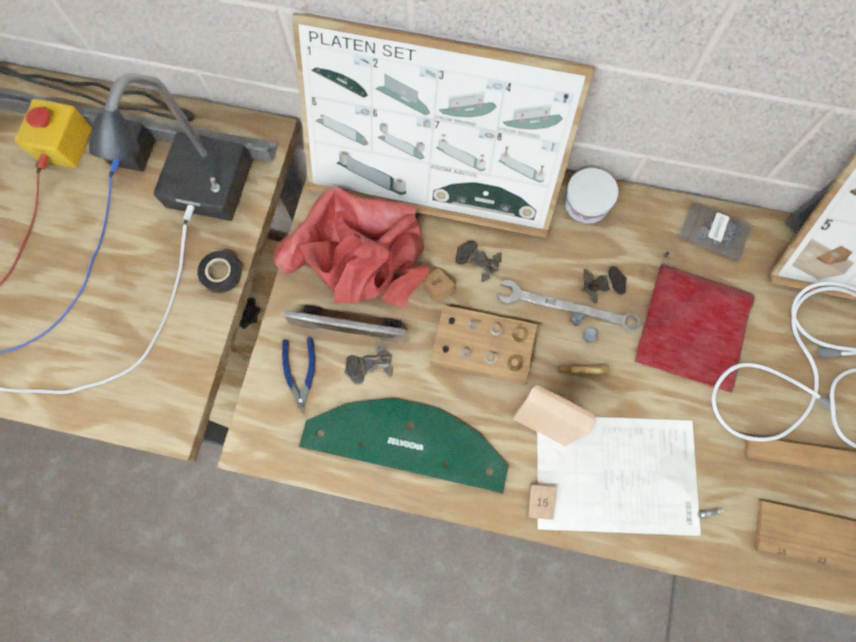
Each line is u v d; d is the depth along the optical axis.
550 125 1.000
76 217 1.191
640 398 1.088
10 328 1.133
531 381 1.098
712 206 1.184
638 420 1.077
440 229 1.177
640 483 1.049
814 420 1.075
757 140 1.024
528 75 0.945
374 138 1.087
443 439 1.063
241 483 1.933
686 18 0.829
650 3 0.819
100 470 1.948
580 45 0.915
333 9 0.956
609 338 1.117
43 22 1.148
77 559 1.879
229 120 1.244
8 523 1.908
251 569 1.866
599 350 1.112
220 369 1.126
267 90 1.196
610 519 1.034
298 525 1.899
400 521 1.899
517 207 1.137
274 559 1.873
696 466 1.056
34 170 1.218
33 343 1.125
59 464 1.954
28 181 1.212
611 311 1.131
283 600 1.843
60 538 1.895
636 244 1.165
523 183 1.094
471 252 1.162
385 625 1.822
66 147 1.178
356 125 1.074
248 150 1.193
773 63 0.868
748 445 1.054
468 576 1.855
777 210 1.200
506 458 1.063
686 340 1.109
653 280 1.146
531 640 1.808
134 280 1.155
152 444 1.075
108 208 1.184
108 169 1.217
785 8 0.782
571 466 1.057
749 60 0.872
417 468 1.051
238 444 1.074
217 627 1.825
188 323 1.132
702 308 1.122
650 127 1.052
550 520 1.035
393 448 1.060
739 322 1.114
